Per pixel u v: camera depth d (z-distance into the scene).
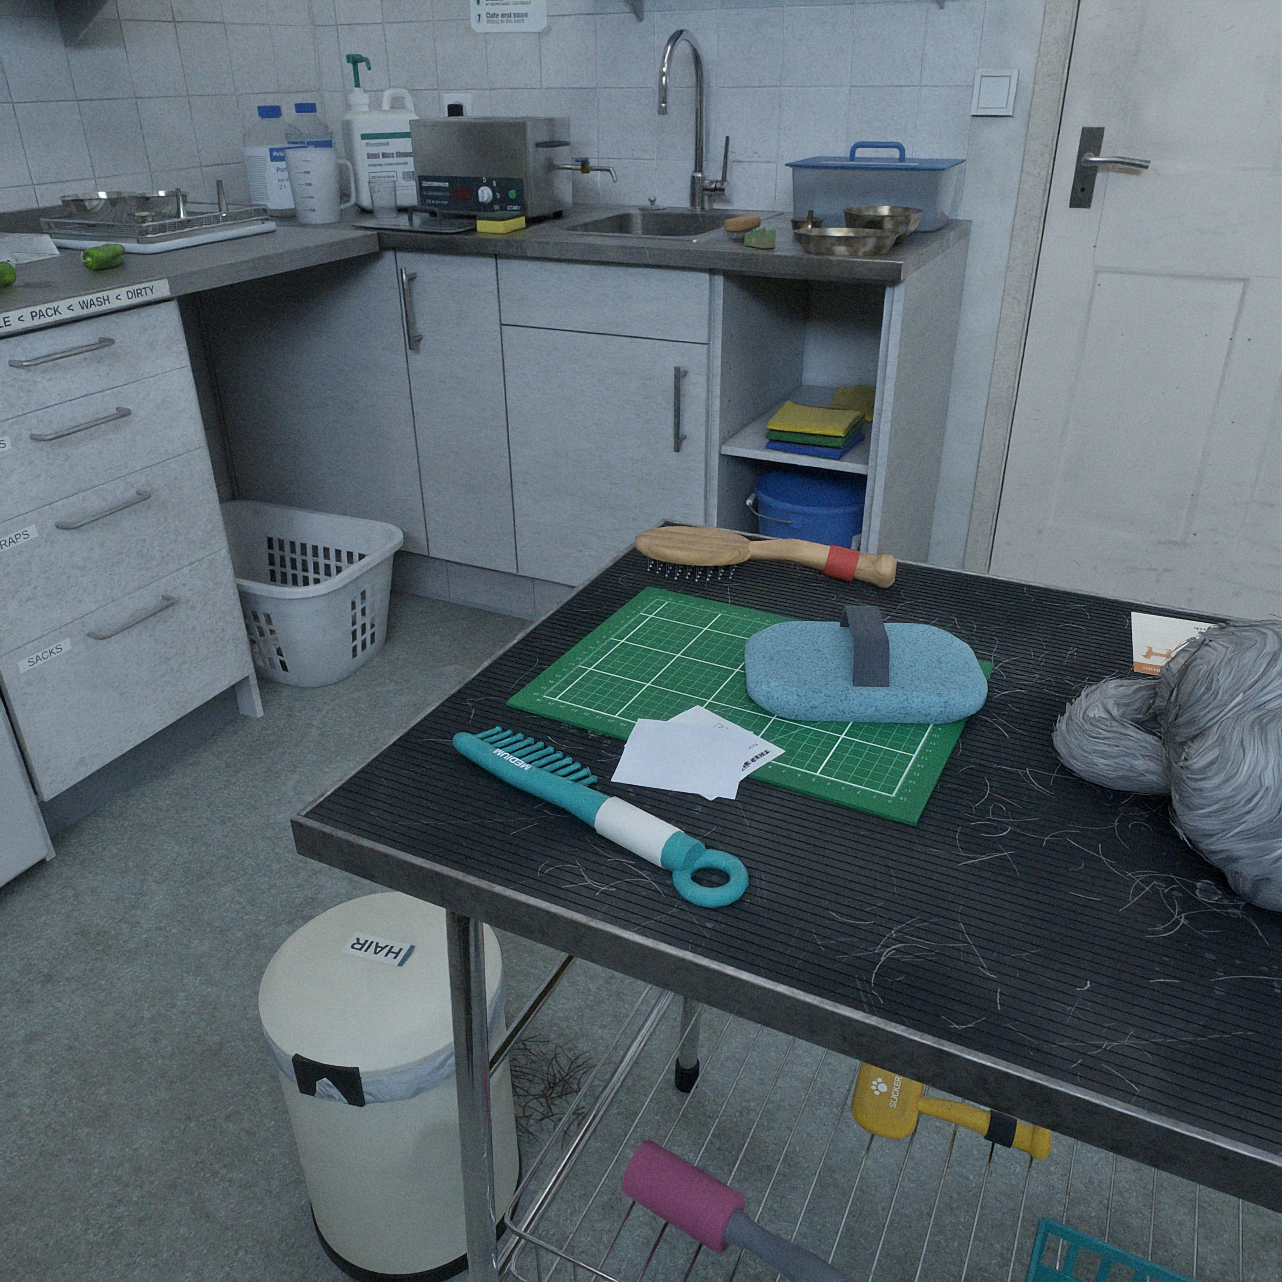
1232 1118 0.461
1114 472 2.325
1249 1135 0.454
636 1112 1.366
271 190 2.383
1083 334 2.235
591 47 2.423
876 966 0.543
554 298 2.113
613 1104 1.377
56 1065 1.441
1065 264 2.188
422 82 2.649
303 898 1.730
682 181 2.463
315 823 0.650
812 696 0.729
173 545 1.902
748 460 2.292
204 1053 1.457
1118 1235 1.211
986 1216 1.234
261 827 1.895
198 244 2.038
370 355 2.384
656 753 0.707
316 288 2.370
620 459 2.206
